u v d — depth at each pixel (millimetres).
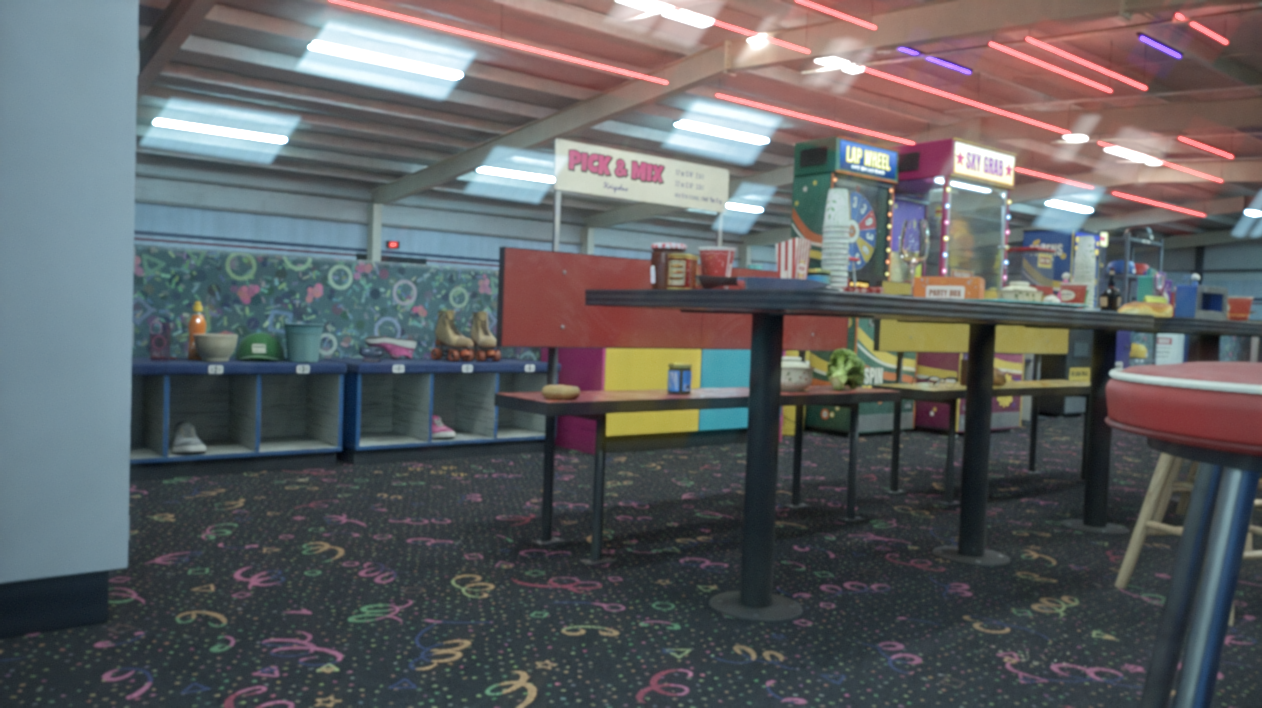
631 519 3090
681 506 3337
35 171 1781
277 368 3678
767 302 1776
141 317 3750
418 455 4134
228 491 3298
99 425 1870
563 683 1689
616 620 2052
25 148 1769
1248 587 2529
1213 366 674
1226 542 634
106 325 1868
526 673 1729
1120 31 10812
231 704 1547
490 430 4346
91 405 1859
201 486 3369
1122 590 2451
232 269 3957
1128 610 2274
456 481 3661
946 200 5892
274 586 2205
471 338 4533
